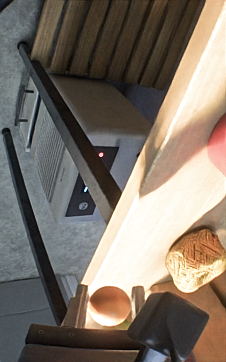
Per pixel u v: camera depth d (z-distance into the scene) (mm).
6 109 1036
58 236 1672
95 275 360
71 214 761
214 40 190
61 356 155
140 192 276
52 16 677
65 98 708
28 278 1855
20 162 1226
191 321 104
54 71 793
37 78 660
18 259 1673
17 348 1456
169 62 920
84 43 768
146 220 312
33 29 872
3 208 1359
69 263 1917
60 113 531
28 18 838
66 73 860
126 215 296
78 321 211
